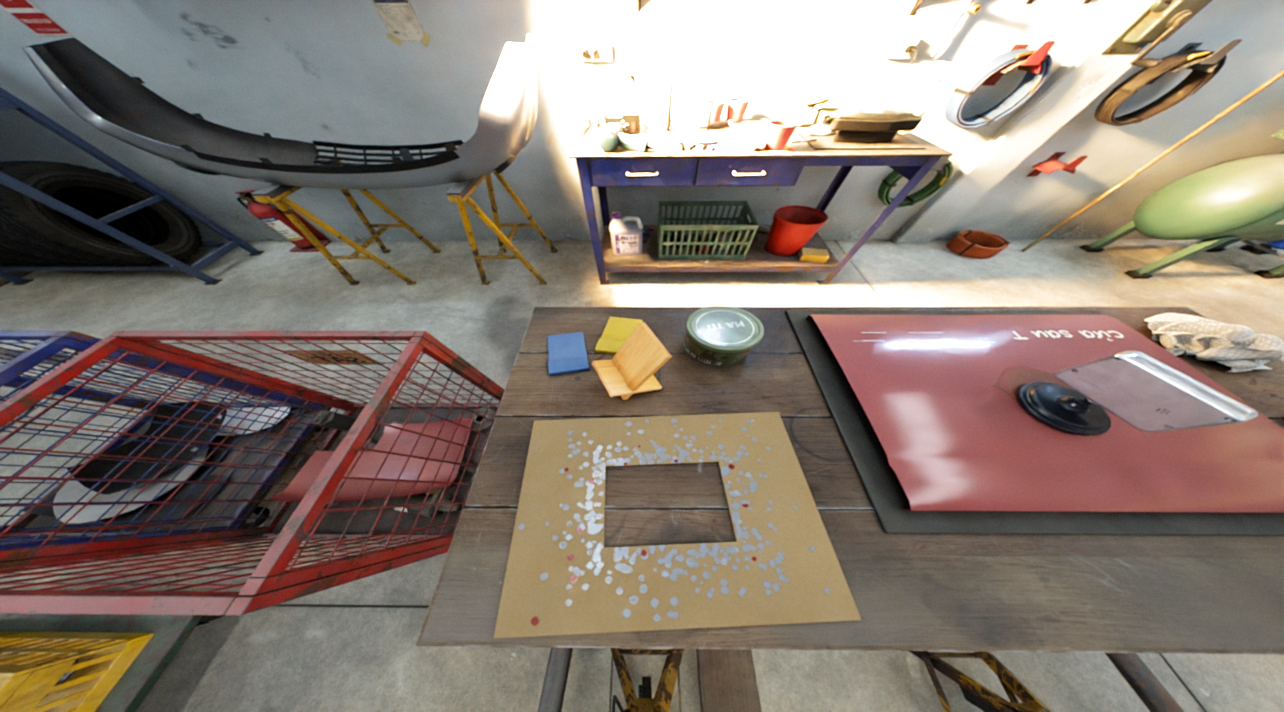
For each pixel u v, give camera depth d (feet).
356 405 3.884
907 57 4.196
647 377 1.308
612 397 1.498
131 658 2.384
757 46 4.159
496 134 3.613
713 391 1.518
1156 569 1.039
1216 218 5.048
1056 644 0.921
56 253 5.304
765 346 1.709
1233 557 1.060
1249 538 1.096
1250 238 5.442
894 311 1.866
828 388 1.504
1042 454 1.217
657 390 1.523
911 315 1.774
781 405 1.463
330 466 1.524
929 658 2.599
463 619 0.966
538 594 0.996
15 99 4.323
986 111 4.810
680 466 1.277
